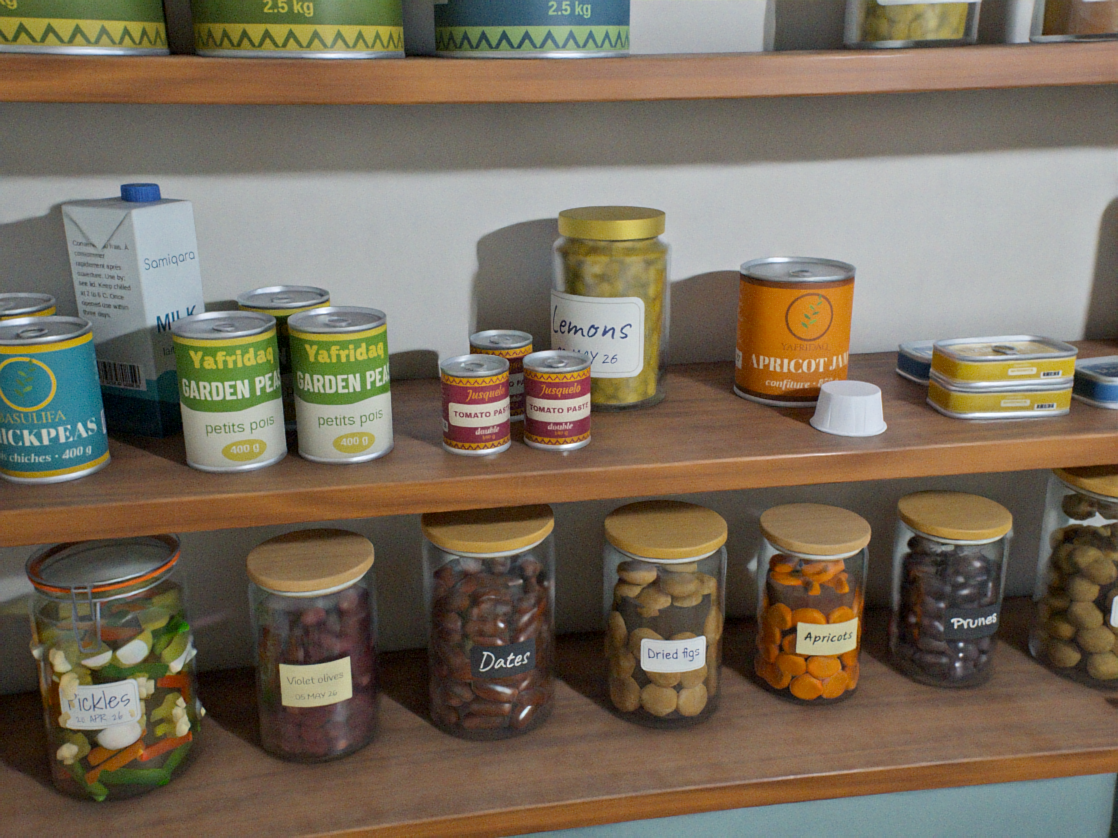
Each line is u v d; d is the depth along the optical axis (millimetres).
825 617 1072
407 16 1010
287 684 983
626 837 1324
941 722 1072
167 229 915
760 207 1121
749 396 1029
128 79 730
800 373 999
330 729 1003
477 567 1050
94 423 860
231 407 847
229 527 830
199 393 844
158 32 831
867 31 976
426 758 1016
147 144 1005
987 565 1102
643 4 1043
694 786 979
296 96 750
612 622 1055
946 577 1108
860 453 905
